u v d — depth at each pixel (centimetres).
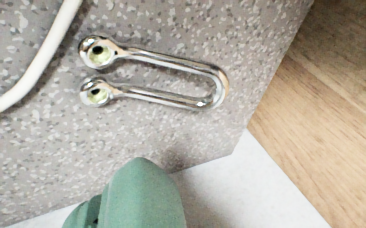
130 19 13.1
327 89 23.4
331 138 23.9
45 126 15.3
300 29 24.6
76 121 16.1
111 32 13.1
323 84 23.6
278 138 29.4
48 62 12.2
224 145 27.3
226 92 15.1
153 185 5.8
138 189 5.3
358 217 23.3
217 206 25.2
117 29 13.1
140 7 12.9
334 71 22.6
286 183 28.8
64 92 14.3
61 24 11.3
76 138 17.1
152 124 19.6
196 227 23.3
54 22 11.3
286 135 28.3
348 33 21.1
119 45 13.1
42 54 11.8
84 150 18.2
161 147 22.2
